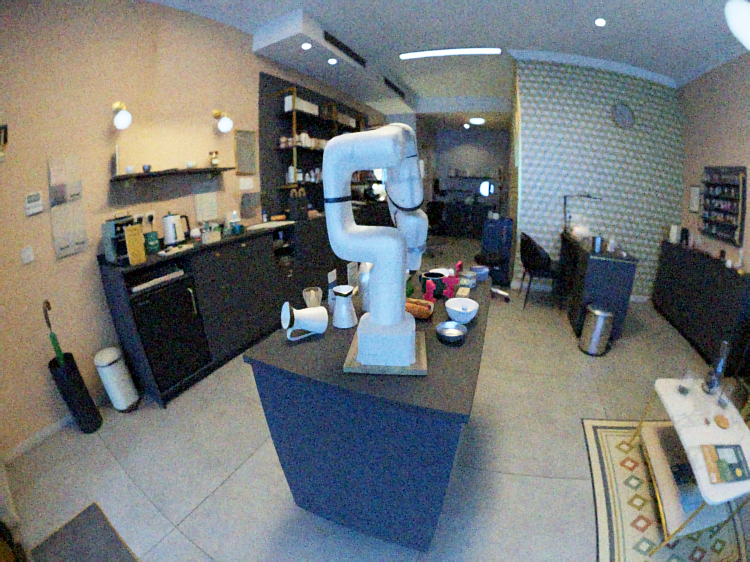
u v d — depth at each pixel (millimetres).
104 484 800
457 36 2446
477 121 5247
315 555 767
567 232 3048
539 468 1090
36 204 854
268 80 2454
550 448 1193
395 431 585
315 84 3192
